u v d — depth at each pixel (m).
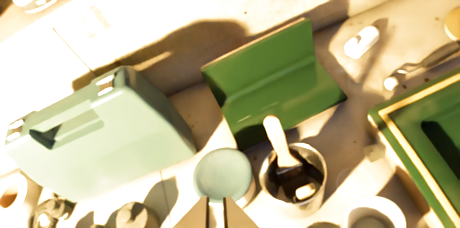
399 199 0.553
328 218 0.577
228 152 0.626
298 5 0.772
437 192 0.471
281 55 0.720
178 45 0.765
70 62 0.705
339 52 0.786
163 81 0.840
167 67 0.807
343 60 0.766
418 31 0.747
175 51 0.776
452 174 0.480
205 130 0.779
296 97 0.714
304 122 0.701
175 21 0.710
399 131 0.549
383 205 0.487
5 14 0.470
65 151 0.604
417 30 0.749
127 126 0.596
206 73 0.685
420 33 0.741
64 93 0.767
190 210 0.175
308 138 0.683
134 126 0.601
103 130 0.589
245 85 0.756
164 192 0.717
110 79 0.556
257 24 0.784
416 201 0.527
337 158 0.637
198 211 0.175
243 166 0.601
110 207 0.738
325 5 0.794
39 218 0.780
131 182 0.760
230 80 0.726
